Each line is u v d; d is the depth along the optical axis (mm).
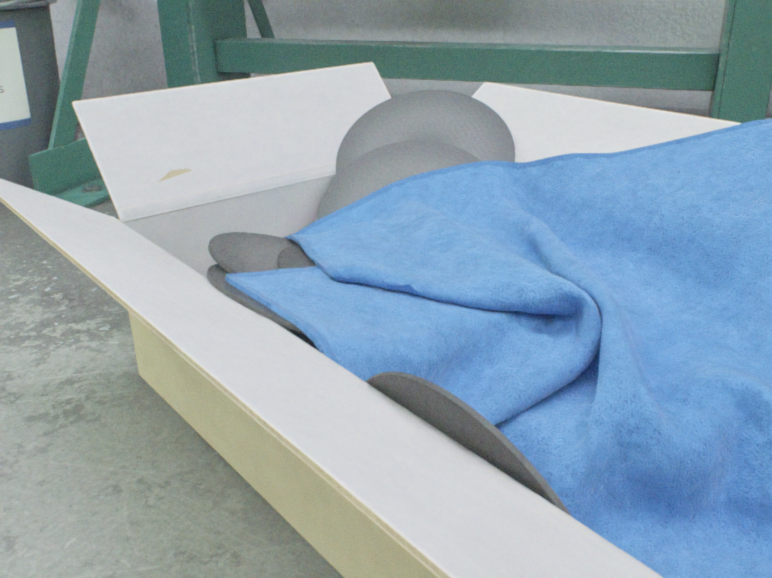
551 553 173
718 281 409
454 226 435
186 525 372
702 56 816
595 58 855
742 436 345
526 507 203
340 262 398
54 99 887
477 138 541
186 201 486
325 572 342
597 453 332
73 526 373
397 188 522
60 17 1164
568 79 874
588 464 331
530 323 386
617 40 1196
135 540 363
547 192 497
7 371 511
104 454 425
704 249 417
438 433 248
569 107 543
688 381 356
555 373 363
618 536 345
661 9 1157
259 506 383
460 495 188
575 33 1213
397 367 334
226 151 511
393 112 565
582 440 340
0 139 835
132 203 468
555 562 168
